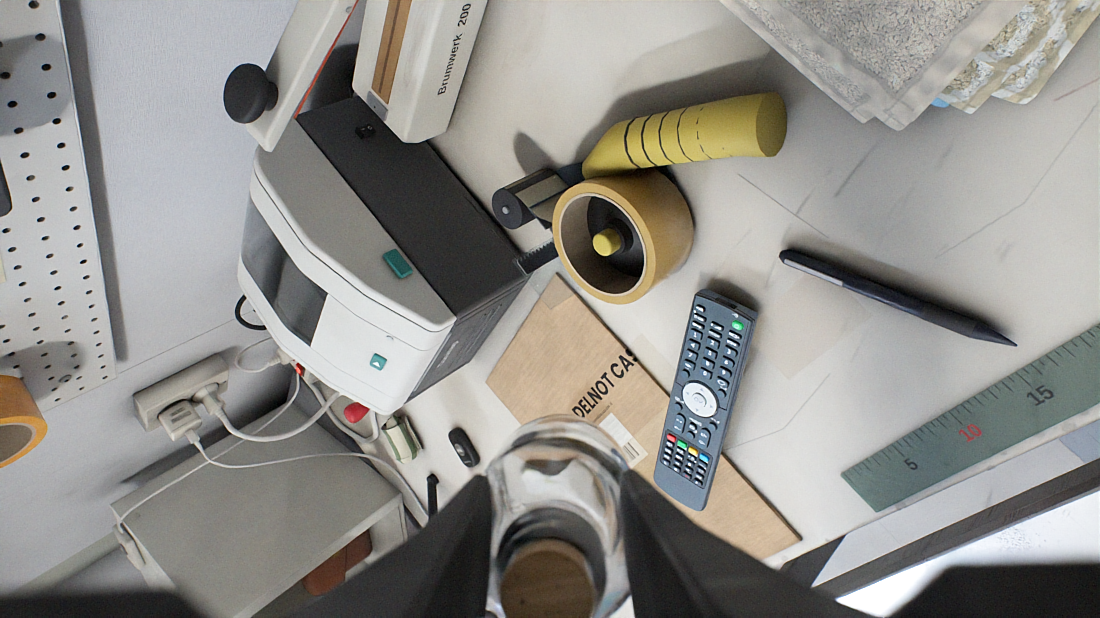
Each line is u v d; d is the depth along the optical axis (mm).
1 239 603
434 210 671
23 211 596
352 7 517
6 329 687
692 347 562
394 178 672
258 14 633
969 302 434
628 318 632
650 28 499
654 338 621
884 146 429
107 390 924
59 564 1235
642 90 524
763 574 85
